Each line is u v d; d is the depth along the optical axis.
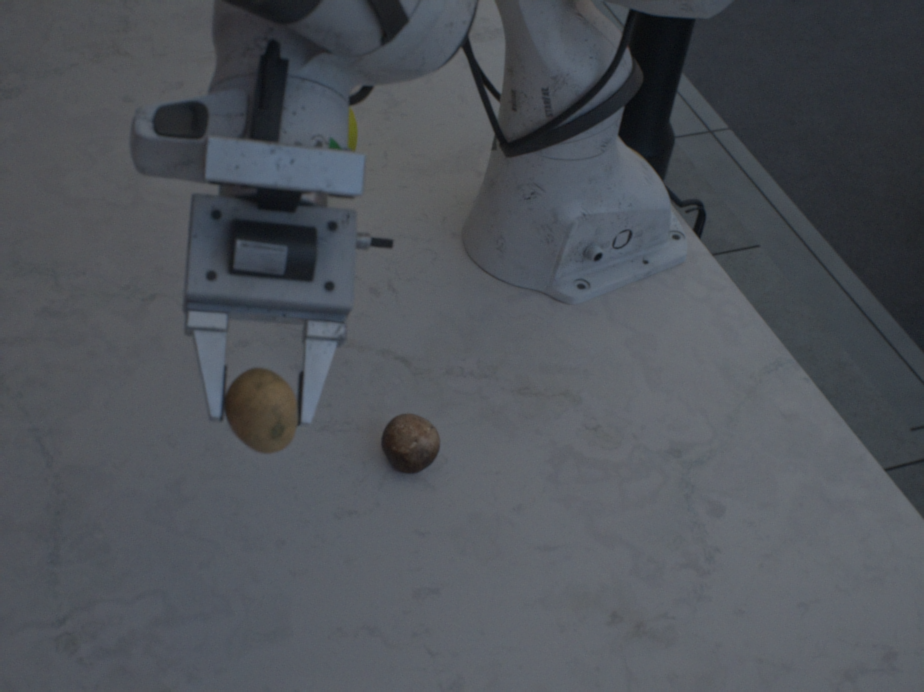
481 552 1.086
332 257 0.839
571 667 1.022
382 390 1.197
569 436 1.185
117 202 1.330
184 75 1.490
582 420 1.201
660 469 1.171
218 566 1.048
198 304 0.828
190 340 1.212
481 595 1.058
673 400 1.232
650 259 1.352
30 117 1.405
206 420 1.149
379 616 1.033
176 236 1.306
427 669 1.006
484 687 1.002
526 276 1.306
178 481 1.100
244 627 1.013
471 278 1.315
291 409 0.808
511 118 1.227
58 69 1.468
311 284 0.832
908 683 1.050
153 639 0.998
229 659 0.993
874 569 1.124
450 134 1.474
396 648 1.016
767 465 1.190
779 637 1.065
